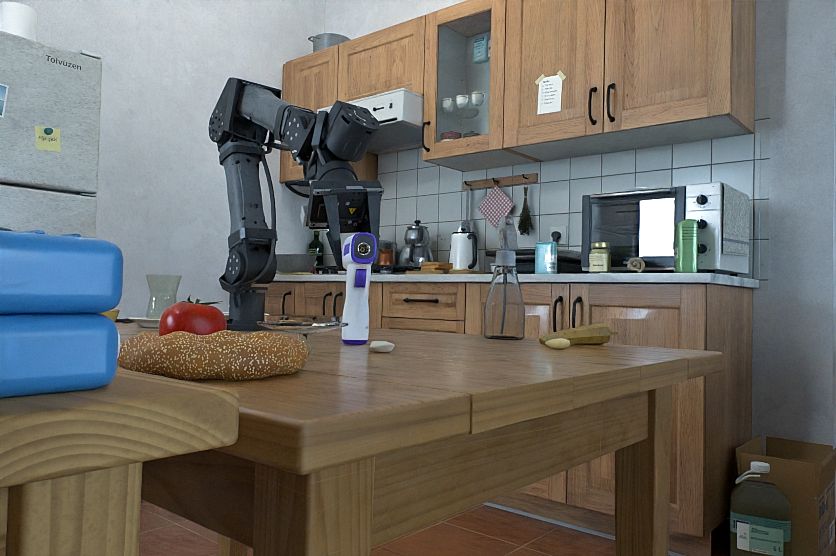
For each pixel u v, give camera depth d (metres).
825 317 2.279
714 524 2.050
